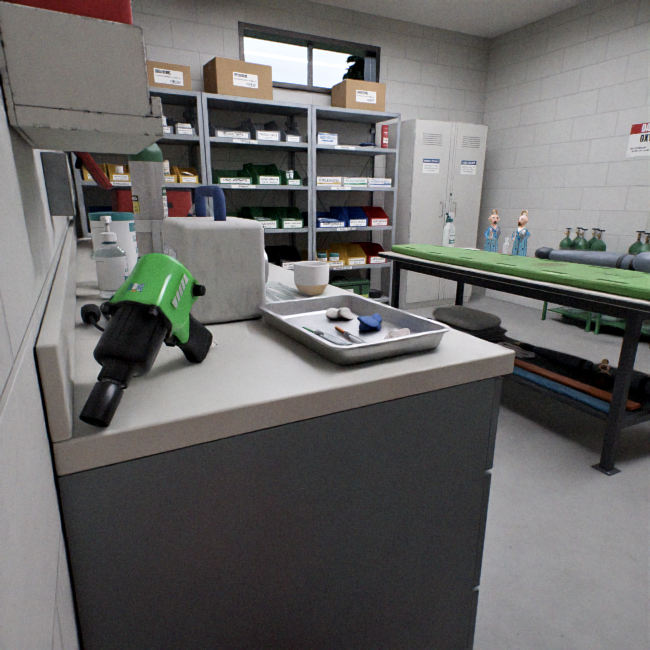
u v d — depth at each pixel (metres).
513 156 4.919
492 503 1.786
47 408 0.444
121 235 1.151
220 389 0.581
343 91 4.069
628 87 3.867
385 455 0.661
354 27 4.303
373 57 4.504
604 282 1.887
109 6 0.508
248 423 0.547
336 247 4.544
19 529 0.279
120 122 0.525
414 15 4.374
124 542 0.513
